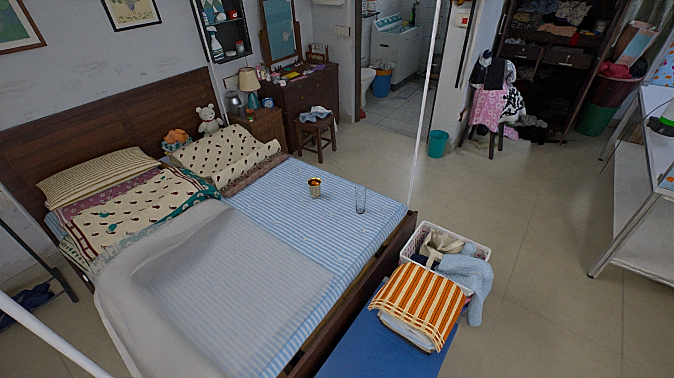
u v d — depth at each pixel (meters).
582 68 2.849
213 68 2.477
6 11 1.539
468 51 2.545
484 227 2.325
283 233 1.702
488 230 2.299
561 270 1.999
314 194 1.904
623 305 1.791
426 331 1.175
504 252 2.131
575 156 3.045
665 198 1.494
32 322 0.454
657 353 1.574
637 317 1.730
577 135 3.371
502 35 2.912
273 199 1.938
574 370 1.528
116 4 1.897
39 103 1.776
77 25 1.790
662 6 2.690
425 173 2.897
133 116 2.168
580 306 1.797
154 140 2.349
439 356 1.291
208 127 2.527
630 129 3.388
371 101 4.274
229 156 2.273
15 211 1.858
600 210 2.428
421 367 1.260
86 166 1.848
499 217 2.404
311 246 1.622
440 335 1.198
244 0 2.597
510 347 1.629
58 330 1.778
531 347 1.625
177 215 1.704
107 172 1.798
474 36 2.449
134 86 2.152
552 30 3.035
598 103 3.126
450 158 3.085
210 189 1.820
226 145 2.345
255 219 1.797
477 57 2.703
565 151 3.123
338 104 3.567
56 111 1.852
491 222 2.364
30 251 1.786
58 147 1.881
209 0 2.343
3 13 1.533
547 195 2.592
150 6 2.049
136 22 2.018
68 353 0.515
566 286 1.905
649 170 1.679
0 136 1.654
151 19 2.082
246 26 2.560
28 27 1.624
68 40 1.782
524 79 3.548
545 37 3.100
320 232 1.699
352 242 1.635
